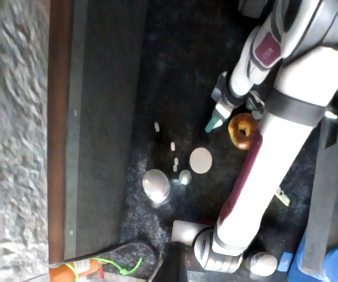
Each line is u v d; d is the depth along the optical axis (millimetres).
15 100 141
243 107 521
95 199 401
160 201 534
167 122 525
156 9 440
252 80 314
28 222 182
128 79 429
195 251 440
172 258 298
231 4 442
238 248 289
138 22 409
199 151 533
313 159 575
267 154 180
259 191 212
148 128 528
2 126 136
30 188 176
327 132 362
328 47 118
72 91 259
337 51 116
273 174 194
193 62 481
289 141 167
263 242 659
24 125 154
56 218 294
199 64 483
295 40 120
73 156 295
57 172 274
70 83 251
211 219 624
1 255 160
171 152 551
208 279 697
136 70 462
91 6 253
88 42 267
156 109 513
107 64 330
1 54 123
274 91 153
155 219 615
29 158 167
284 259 674
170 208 606
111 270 667
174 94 503
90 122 321
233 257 335
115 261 656
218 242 294
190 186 586
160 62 477
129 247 642
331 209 368
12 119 143
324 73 126
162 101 507
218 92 392
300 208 625
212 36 463
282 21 165
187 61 479
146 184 474
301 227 647
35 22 140
